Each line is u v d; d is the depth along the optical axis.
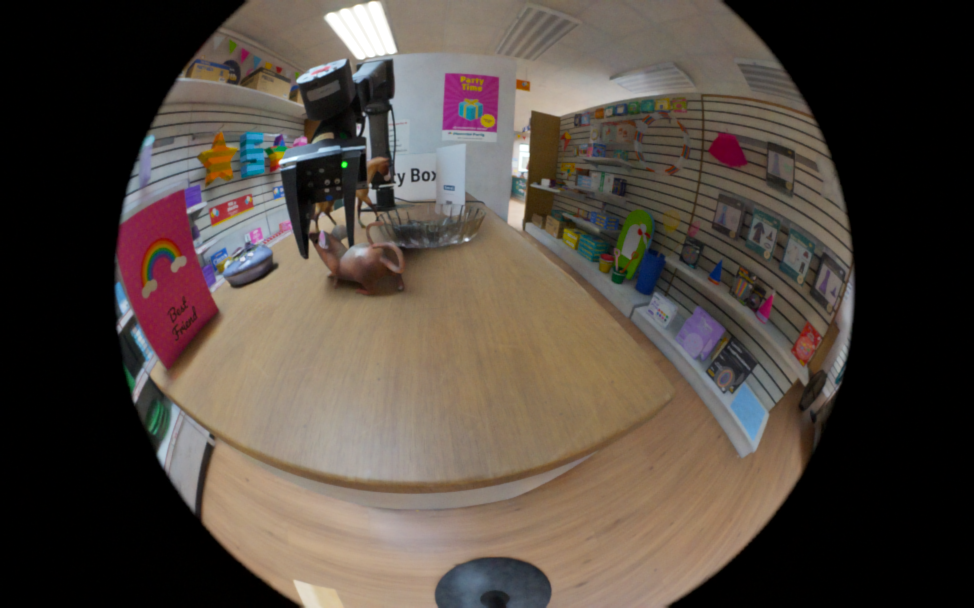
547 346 0.146
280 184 1.544
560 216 2.862
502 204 1.210
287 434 0.064
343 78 0.125
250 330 0.122
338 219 0.529
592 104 3.140
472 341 0.149
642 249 1.737
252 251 0.199
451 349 0.142
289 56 0.668
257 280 0.204
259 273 0.209
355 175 0.169
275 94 0.734
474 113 0.908
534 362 0.134
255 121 0.788
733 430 0.435
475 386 0.116
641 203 1.764
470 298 0.197
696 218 1.152
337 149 0.150
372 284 0.185
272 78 0.570
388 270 0.195
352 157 0.160
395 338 0.146
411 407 0.100
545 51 1.524
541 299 0.200
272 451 0.050
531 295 0.206
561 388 0.115
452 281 0.224
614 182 1.944
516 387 0.116
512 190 8.555
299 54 0.745
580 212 2.883
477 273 0.242
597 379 0.118
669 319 1.217
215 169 0.481
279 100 0.846
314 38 0.622
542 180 3.088
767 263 0.525
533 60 1.818
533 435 0.089
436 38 1.362
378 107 0.365
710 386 0.731
